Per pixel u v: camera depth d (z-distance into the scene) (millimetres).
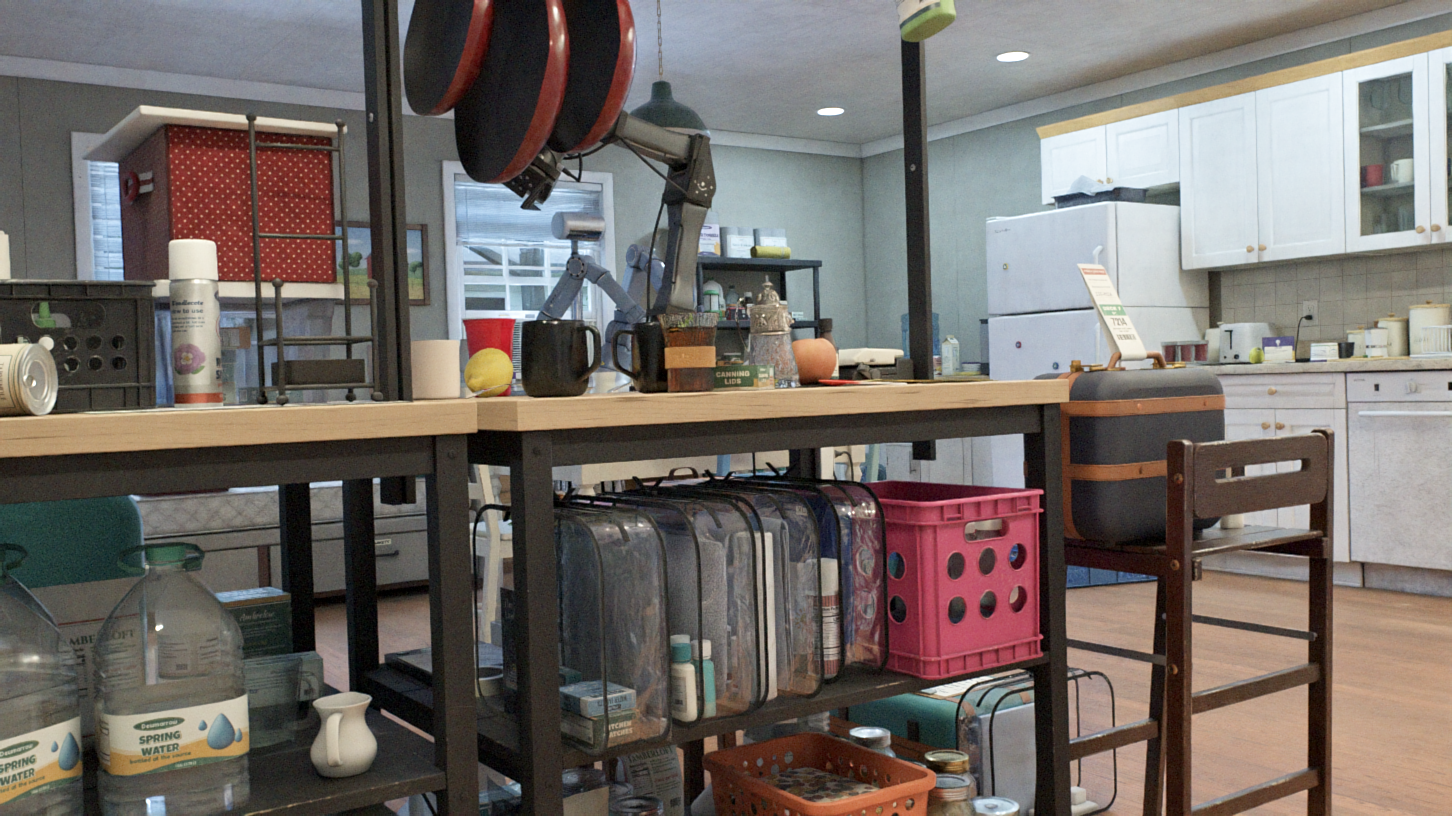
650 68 6160
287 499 2050
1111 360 2216
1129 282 5949
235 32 5346
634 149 2270
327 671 4249
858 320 8403
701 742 2633
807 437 1822
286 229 1795
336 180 6464
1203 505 2090
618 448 1648
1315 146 5541
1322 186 5523
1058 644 2106
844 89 6741
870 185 8358
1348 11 5575
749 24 5455
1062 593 2112
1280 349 5561
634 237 7444
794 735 2169
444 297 6786
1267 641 4259
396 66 1805
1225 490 2122
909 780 1980
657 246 7532
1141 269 5998
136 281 1544
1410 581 5078
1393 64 5256
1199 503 2084
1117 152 6388
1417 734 3158
